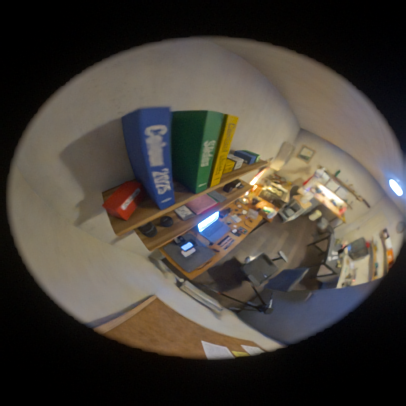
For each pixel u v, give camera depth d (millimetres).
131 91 109
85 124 104
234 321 387
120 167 288
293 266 1428
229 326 244
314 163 1977
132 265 501
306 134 1677
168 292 498
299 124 1361
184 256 921
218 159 283
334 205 1839
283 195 1628
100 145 186
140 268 565
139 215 253
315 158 1883
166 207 283
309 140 1723
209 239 1119
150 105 188
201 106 288
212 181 351
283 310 375
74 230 218
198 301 671
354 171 1129
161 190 227
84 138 132
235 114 416
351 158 1057
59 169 116
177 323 140
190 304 483
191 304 493
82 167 181
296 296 493
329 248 1017
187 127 199
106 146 203
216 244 1096
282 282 696
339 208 1788
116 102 115
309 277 1120
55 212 142
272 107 514
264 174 1969
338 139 759
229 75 172
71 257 116
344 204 1665
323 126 687
